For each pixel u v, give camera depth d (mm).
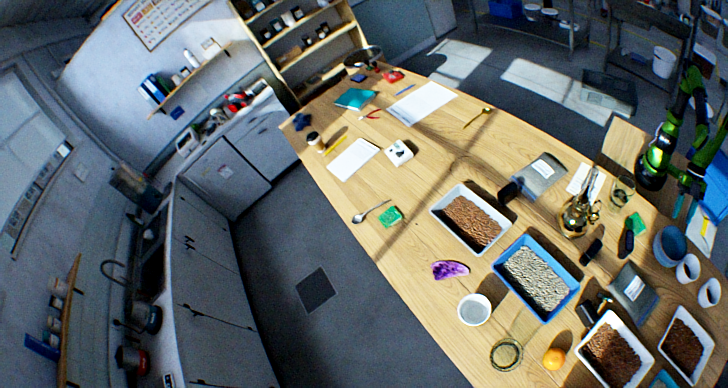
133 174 1688
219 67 2316
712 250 752
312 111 1605
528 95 2245
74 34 1619
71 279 774
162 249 1569
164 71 1995
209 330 1313
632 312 433
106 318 1028
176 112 2298
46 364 385
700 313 291
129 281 1356
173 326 1052
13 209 587
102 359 795
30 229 688
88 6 1846
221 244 2222
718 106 1047
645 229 528
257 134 2407
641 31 2109
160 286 1555
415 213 914
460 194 882
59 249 905
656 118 1480
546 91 2186
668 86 1355
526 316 590
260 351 1599
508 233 744
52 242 861
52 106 1177
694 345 254
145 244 1676
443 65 3039
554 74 2274
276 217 2564
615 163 840
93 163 1645
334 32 2536
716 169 752
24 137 799
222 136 2228
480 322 618
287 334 1789
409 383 1320
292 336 1767
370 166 1127
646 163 683
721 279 277
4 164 544
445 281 741
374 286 1787
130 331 1157
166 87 1957
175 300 1199
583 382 414
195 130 2389
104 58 1498
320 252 2123
